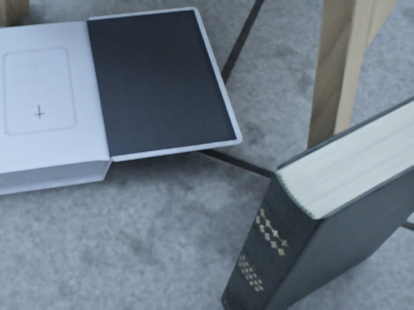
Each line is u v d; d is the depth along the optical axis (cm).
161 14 60.7
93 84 54.6
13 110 52.1
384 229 39.3
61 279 45.8
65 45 57.4
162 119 52.0
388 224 38.5
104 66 55.8
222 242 48.3
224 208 50.3
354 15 34.0
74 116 51.9
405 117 31.0
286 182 28.2
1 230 48.3
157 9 66.0
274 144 54.7
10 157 48.9
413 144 29.9
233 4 67.0
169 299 45.1
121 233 48.5
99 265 46.7
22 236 48.0
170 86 54.5
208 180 52.0
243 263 36.8
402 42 64.0
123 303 44.8
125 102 53.1
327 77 38.6
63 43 57.6
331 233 30.1
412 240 49.0
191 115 52.4
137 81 54.7
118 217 49.4
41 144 49.9
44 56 56.4
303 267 33.7
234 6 66.8
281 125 56.2
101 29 59.0
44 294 45.0
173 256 47.3
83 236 48.2
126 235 48.4
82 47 57.4
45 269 46.3
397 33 64.9
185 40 58.4
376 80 60.3
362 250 41.7
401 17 66.6
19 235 48.1
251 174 52.6
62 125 51.2
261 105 57.7
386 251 48.3
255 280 36.0
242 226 49.3
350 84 40.3
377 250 48.3
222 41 63.1
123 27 59.3
